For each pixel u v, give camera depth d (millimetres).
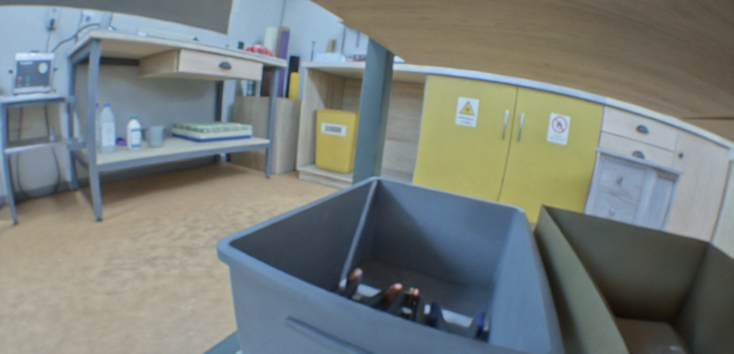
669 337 271
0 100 562
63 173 1225
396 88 2396
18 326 331
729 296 171
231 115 2540
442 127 1704
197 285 813
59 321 443
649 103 359
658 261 340
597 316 159
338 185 2151
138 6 233
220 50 1465
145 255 894
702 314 232
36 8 753
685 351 219
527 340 196
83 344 424
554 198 1468
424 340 161
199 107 2192
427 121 1738
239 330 265
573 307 210
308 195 1900
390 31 378
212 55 1447
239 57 1639
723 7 52
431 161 1768
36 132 1000
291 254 351
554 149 1431
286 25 2783
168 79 1854
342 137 2126
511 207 476
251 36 2500
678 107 293
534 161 1495
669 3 93
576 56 289
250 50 1832
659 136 1094
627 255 371
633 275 367
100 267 737
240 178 2095
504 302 355
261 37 2619
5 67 689
